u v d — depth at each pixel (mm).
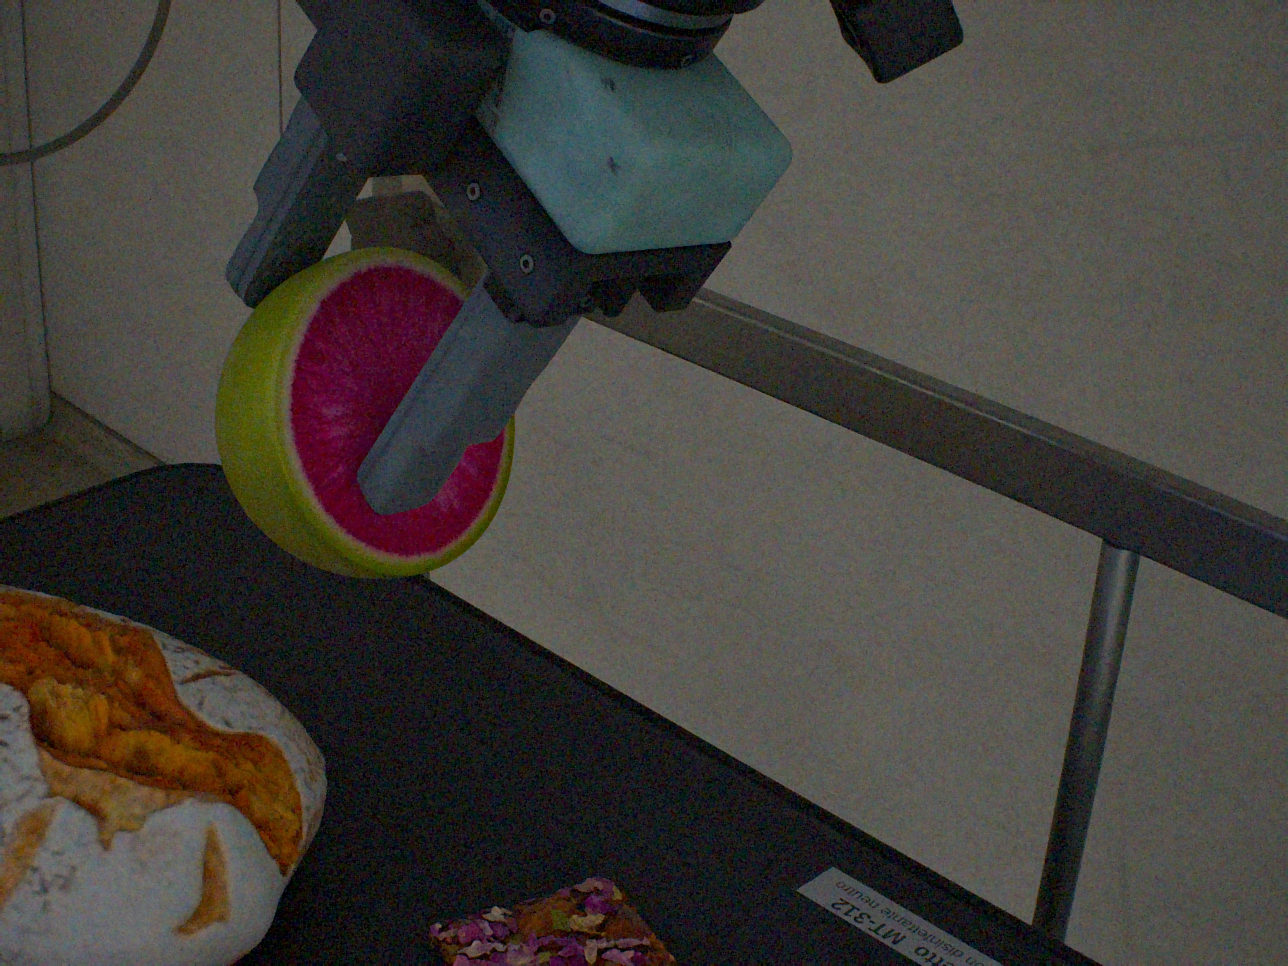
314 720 643
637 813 606
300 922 548
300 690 659
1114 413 1493
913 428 590
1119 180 1424
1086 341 1492
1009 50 1459
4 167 2659
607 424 1941
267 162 455
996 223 1521
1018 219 1504
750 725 1920
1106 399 1494
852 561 1751
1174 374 1440
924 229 1576
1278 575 509
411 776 617
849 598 1768
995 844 1724
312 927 547
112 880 482
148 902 485
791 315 1714
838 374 606
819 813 616
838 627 1789
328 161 445
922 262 1588
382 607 715
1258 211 1344
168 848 493
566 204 371
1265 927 1523
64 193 2649
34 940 479
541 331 415
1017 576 1615
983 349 1569
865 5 421
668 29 372
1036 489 562
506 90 377
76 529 758
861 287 1645
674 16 368
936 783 1756
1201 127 1357
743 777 632
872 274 1632
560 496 2030
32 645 545
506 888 567
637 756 635
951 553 1661
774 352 623
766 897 570
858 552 1742
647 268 391
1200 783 1534
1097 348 1486
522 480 2069
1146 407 1469
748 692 1908
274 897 515
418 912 555
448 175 393
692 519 1891
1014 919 569
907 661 1738
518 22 371
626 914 545
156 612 701
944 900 573
